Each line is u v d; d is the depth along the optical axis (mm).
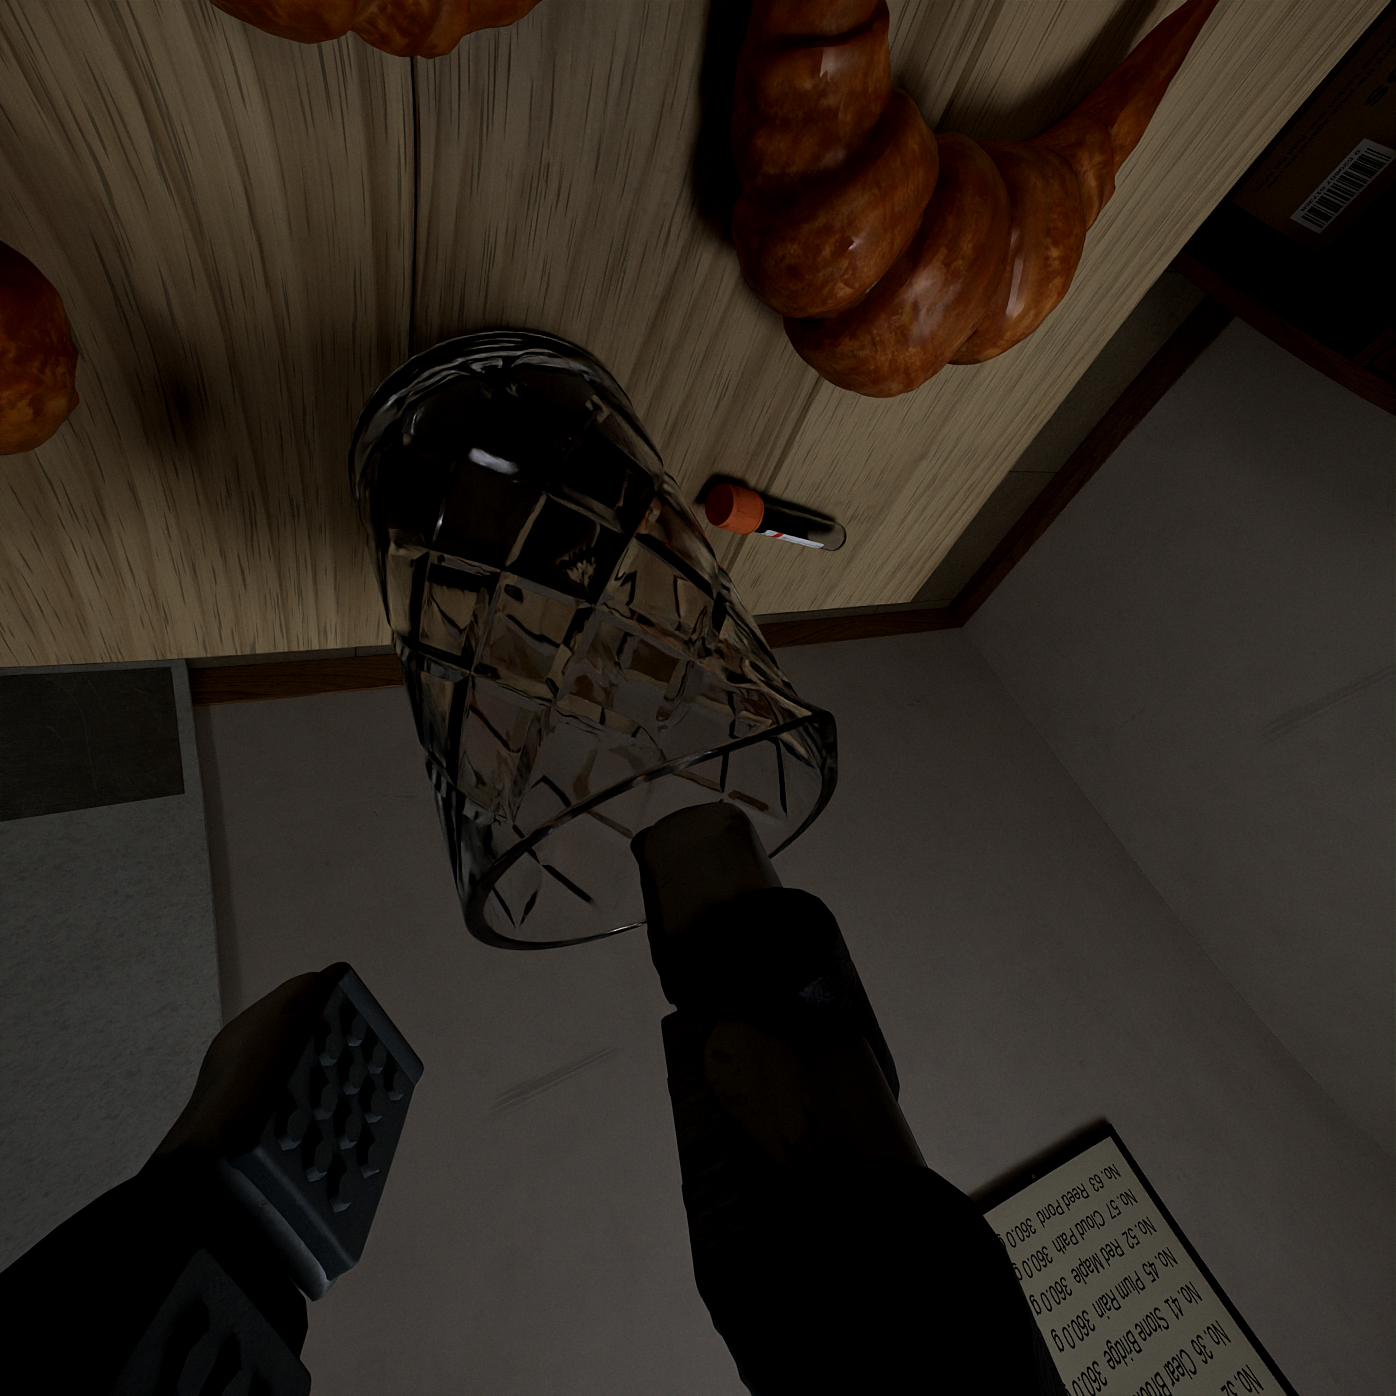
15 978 1061
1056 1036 1586
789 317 233
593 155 202
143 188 180
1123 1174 1457
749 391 279
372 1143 80
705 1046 57
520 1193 1120
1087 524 1978
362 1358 996
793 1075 53
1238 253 1418
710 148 212
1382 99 1276
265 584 264
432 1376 1004
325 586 274
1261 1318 1419
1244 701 1731
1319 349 1218
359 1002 87
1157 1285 1371
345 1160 77
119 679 1318
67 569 238
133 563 242
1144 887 1935
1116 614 1941
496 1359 1026
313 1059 77
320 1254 73
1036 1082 1509
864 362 225
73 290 190
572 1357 1049
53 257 185
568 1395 1032
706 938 66
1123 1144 1485
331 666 1514
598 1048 1267
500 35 180
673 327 247
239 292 197
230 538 246
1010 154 224
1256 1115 1646
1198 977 1816
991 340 241
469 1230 1080
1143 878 1953
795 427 304
